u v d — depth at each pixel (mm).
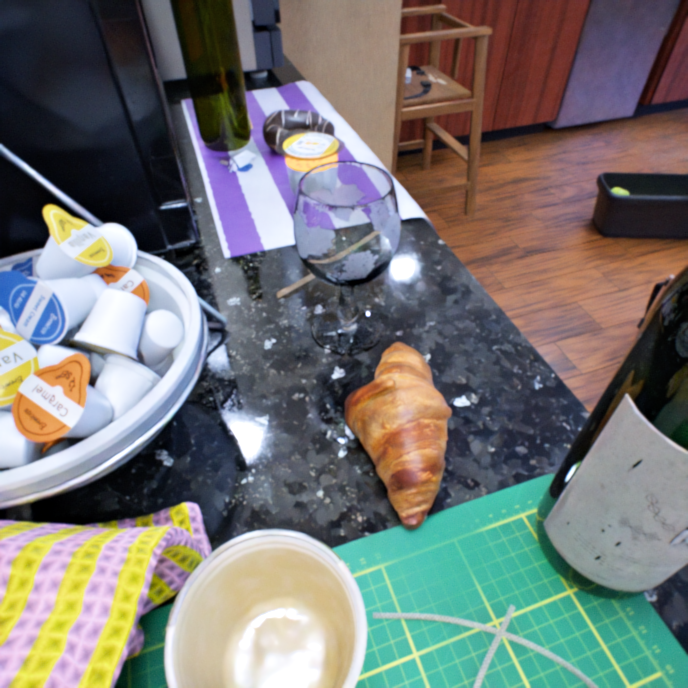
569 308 1794
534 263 1987
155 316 302
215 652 250
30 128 401
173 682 200
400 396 329
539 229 2159
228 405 392
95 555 215
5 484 234
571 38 2436
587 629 276
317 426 377
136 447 265
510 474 347
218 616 253
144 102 415
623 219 2032
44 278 305
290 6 1348
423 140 2433
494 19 2252
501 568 299
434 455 314
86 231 311
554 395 395
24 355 256
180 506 317
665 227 2047
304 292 490
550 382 405
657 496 204
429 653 268
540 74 2516
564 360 1615
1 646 185
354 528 321
